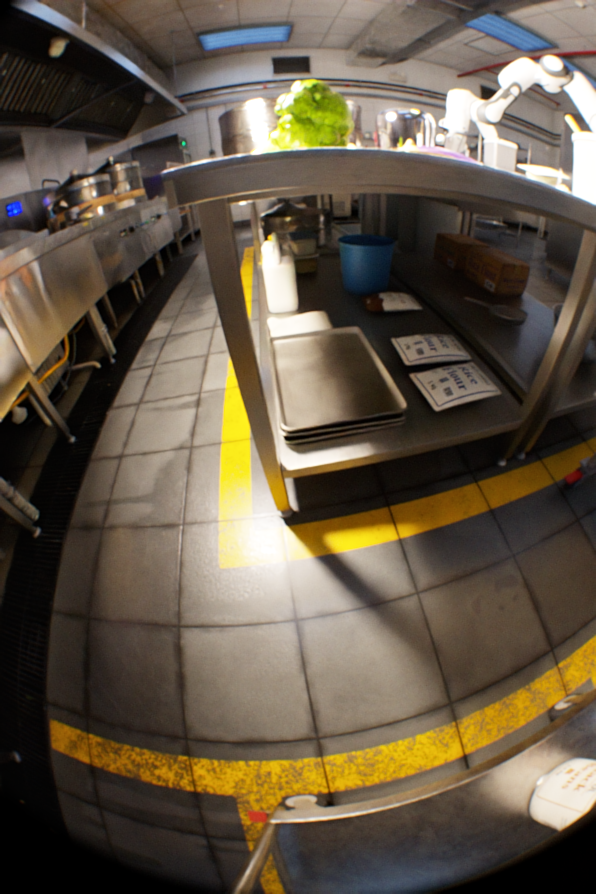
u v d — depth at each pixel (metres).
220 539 0.748
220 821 0.171
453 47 1.940
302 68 2.767
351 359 0.871
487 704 0.368
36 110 0.821
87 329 1.918
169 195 0.248
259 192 0.293
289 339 0.956
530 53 1.358
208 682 0.462
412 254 1.918
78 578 0.618
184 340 1.571
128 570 0.662
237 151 0.715
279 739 0.366
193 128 3.219
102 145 2.088
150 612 0.580
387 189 0.309
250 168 0.248
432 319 1.135
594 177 0.356
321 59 2.675
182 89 2.678
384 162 0.260
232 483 0.885
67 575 0.618
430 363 0.882
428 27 1.337
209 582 0.656
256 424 0.534
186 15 1.126
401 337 1.035
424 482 0.847
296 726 0.391
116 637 0.512
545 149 3.705
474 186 0.282
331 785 0.272
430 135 0.667
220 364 1.362
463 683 0.424
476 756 0.271
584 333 0.524
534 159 3.915
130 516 0.792
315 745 0.354
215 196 0.261
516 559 0.627
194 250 3.414
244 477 0.900
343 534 0.749
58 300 0.911
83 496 0.837
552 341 0.559
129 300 2.252
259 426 0.538
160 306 2.025
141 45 1.435
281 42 2.228
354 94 3.155
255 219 1.533
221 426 1.067
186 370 1.349
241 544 0.738
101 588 0.609
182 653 0.510
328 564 0.690
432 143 0.693
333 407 0.727
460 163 0.261
